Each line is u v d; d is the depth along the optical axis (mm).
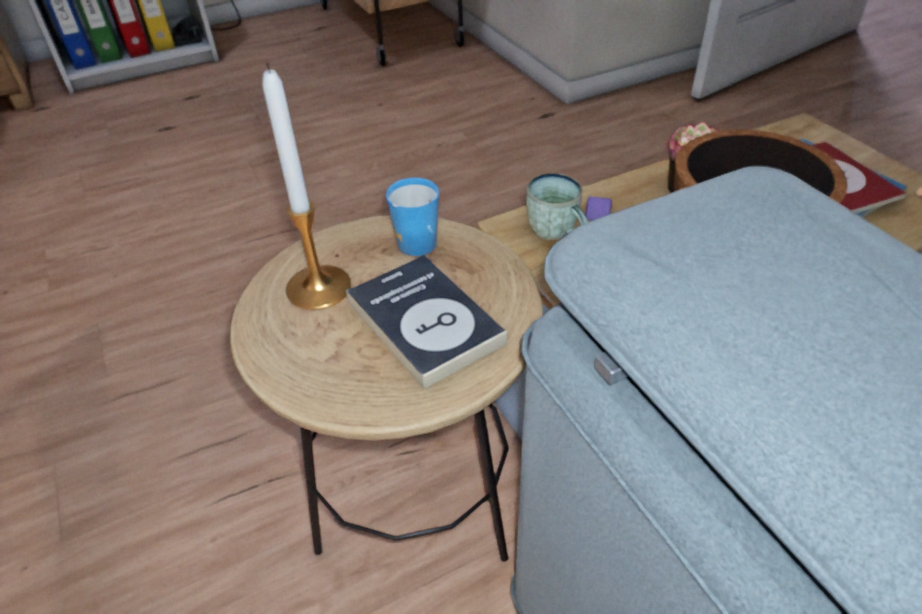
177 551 1243
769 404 461
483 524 1264
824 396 459
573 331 652
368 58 2740
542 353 660
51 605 1178
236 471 1362
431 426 791
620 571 652
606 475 608
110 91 2596
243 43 2884
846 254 561
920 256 571
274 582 1196
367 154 2213
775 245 575
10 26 2638
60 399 1510
